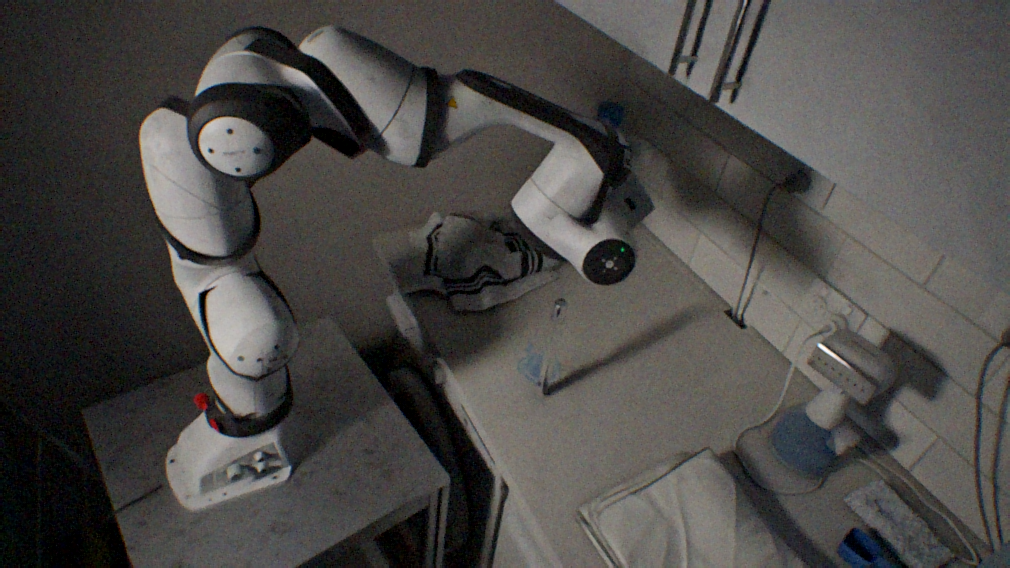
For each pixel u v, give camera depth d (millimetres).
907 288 1072
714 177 1401
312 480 1094
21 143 1063
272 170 687
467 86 739
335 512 1055
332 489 1085
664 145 1519
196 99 648
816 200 1178
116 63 1057
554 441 1115
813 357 994
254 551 992
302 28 1160
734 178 1352
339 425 1184
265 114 646
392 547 1870
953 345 1025
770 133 844
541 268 1445
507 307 1363
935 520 1075
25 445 1426
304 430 1163
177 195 740
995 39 598
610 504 1014
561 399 1188
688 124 1435
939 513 1082
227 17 1092
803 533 1030
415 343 1529
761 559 936
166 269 1325
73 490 1569
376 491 1091
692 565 950
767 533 970
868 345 978
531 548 1112
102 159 1138
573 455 1097
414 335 1507
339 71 677
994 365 977
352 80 683
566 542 976
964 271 986
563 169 821
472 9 1290
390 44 1255
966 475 1052
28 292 1221
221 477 1039
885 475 1134
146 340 1407
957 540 1050
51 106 1051
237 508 1042
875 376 940
